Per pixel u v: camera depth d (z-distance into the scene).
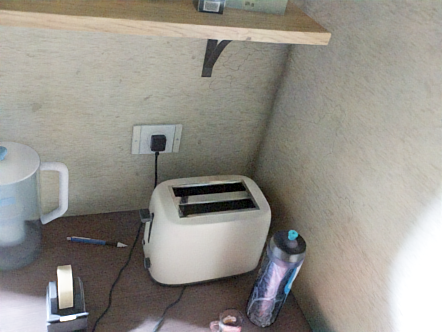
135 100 0.979
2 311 0.852
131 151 1.059
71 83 0.906
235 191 1.019
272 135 1.129
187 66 0.968
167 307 0.916
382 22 0.745
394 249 0.747
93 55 0.883
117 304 0.907
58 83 0.897
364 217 0.813
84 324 0.822
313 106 0.948
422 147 0.679
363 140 0.804
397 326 0.752
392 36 0.725
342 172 0.866
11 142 0.871
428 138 0.668
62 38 0.843
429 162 0.669
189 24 0.655
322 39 0.750
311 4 0.936
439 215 0.657
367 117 0.791
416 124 0.688
